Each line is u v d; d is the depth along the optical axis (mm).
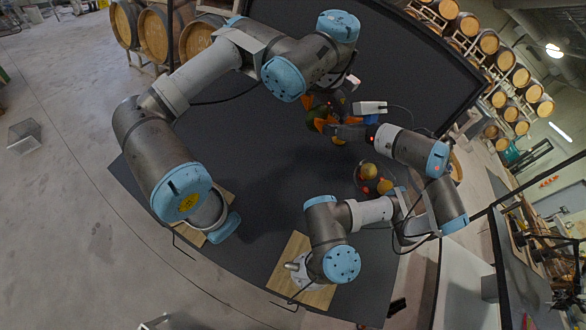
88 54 1654
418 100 751
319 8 647
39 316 398
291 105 971
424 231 368
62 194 796
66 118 1085
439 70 609
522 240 817
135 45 1396
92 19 2307
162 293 810
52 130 965
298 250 568
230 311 897
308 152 824
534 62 3508
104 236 825
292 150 803
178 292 854
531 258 845
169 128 194
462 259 1338
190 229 499
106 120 1267
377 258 635
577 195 2357
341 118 415
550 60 3112
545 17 2377
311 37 224
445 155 251
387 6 515
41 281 486
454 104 666
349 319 477
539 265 840
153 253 925
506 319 497
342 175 810
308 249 579
